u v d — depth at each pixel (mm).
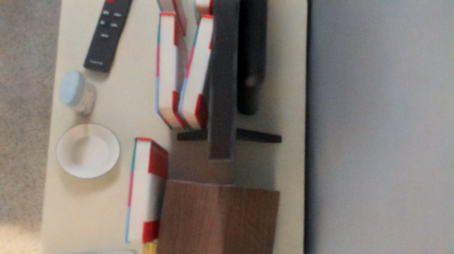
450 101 378
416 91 452
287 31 1054
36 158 1865
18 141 1875
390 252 512
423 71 436
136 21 1060
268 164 1013
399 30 507
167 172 989
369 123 611
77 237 994
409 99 470
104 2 1048
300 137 1020
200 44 841
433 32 416
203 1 855
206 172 1011
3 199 1843
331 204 839
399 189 490
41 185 1850
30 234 1824
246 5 737
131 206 803
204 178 1009
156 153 854
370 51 618
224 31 564
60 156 997
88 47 1052
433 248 401
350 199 700
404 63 488
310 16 1179
